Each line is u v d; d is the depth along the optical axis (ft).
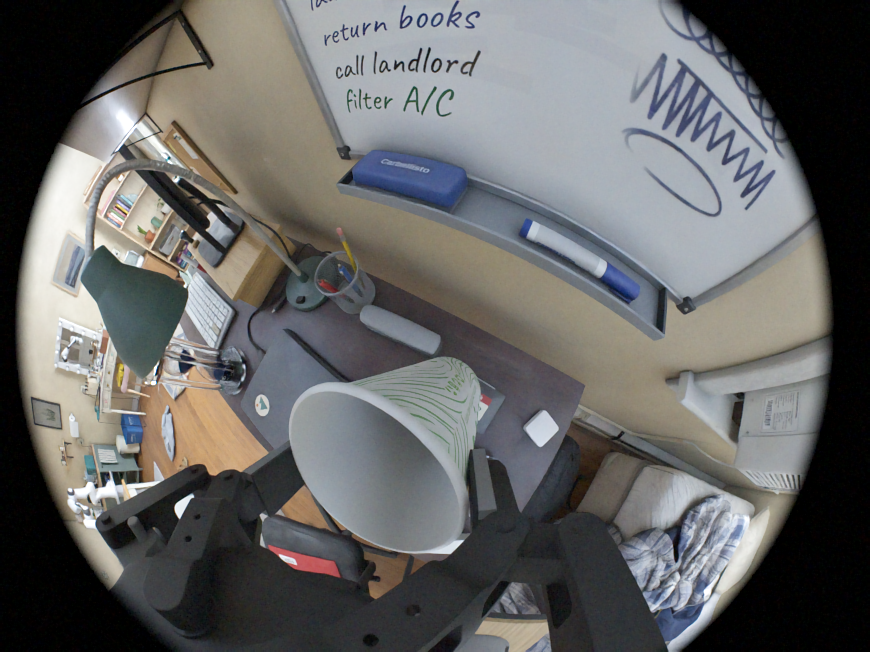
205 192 2.877
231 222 1.435
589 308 0.967
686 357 0.667
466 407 0.331
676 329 0.618
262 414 1.237
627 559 0.884
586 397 2.302
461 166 0.642
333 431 0.343
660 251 0.428
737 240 0.169
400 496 0.330
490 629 0.667
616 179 0.371
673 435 1.528
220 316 1.495
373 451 0.401
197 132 0.890
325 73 0.408
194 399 4.199
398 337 1.183
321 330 1.428
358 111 0.557
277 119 0.705
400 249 1.563
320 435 0.318
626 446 2.687
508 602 1.485
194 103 0.530
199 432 3.932
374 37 0.269
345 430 0.368
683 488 1.000
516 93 0.327
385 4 0.164
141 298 0.301
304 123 0.709
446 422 0.244
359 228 1.560
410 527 0.259
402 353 1.334
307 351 1.324
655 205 0.339
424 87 0.407
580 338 1.270
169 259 4.561
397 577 2.783
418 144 0.626
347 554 1.776
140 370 0.313
